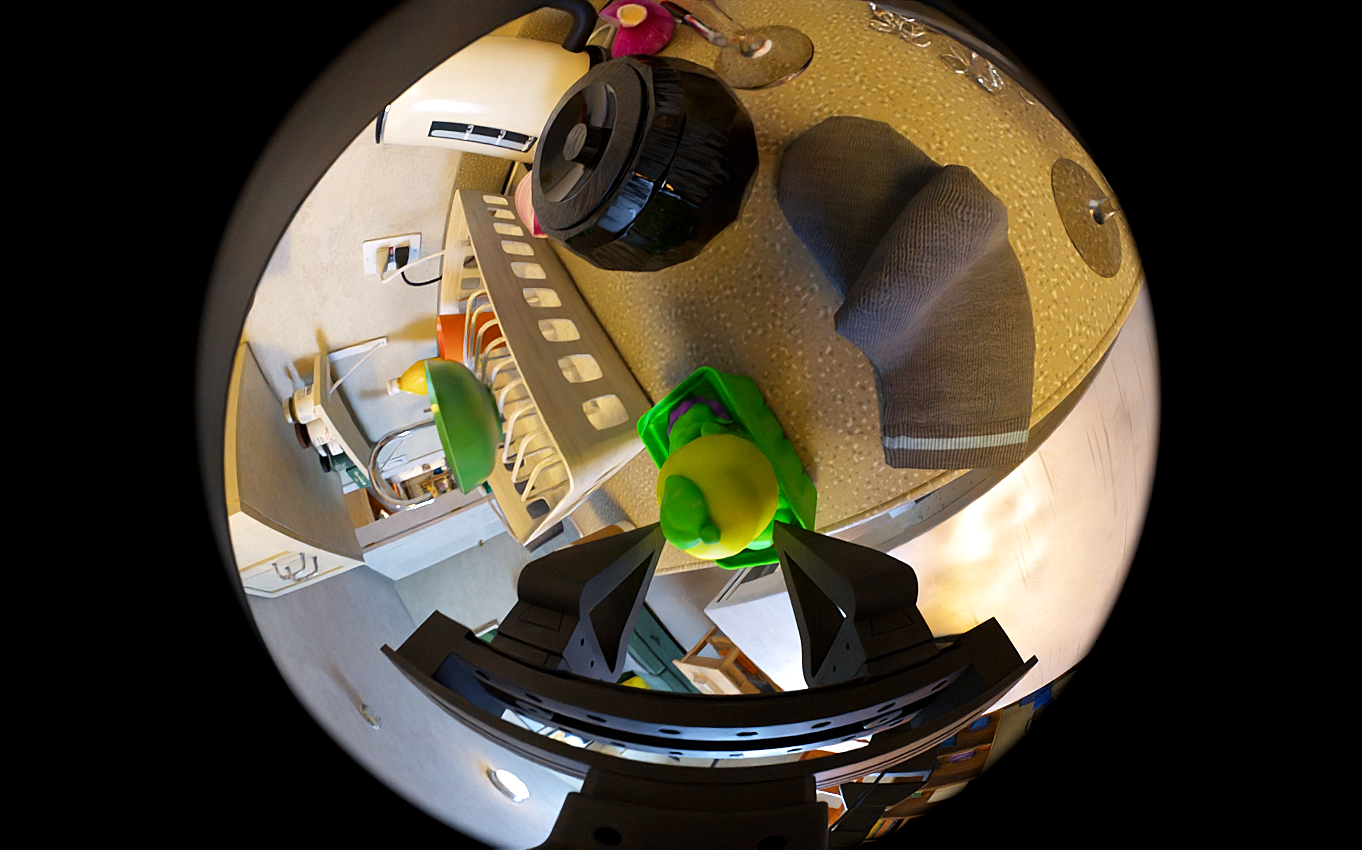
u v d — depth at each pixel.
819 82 0.096
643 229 0.127
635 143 0.094
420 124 0.109
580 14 0.090
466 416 0.224
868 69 0.072
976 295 0.085
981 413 0.096
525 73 0.125
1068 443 0.073
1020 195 0.050
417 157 0.219
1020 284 0.066
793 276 0.155
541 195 0.138
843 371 0.151
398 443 0.725
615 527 0.315
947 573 0.151
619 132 0.093
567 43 0.124
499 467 0.399
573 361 0.314
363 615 0.757
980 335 0.089
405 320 0.447
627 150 0.095
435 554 1.786
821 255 0.132
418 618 1.611
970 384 0.098
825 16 0.058
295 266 0.149
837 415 0.159
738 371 0.195
